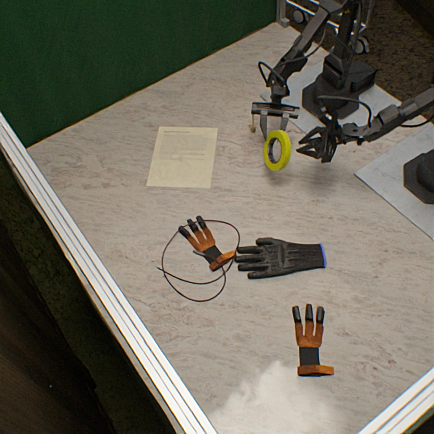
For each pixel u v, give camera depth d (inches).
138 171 65.99
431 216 58.36
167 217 61.29
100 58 67.51
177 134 69.46
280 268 54.92
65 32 62.23
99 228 61.02
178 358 50.85
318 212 60.19
